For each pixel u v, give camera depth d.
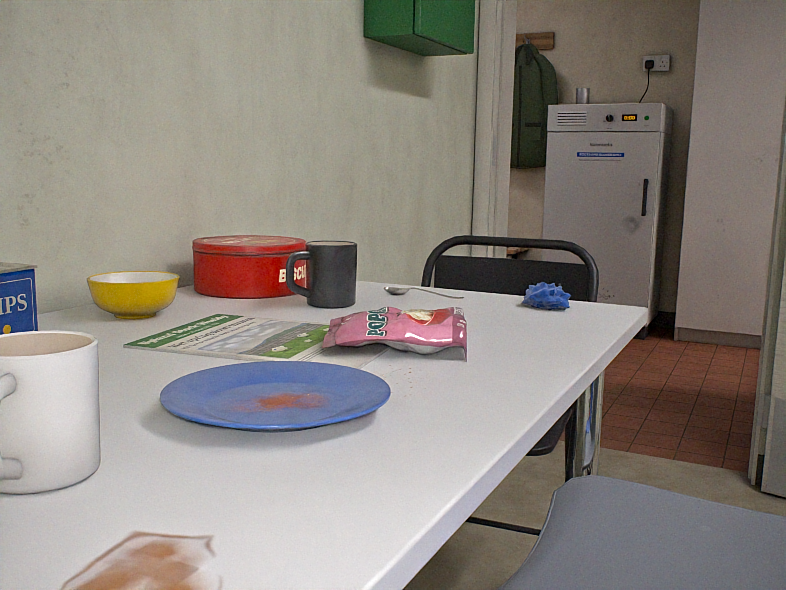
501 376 0.822
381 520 0.483
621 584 0.949
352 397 0.707
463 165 2.566
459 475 0.556
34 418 0.499
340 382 0.746
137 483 0.532
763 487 2.335
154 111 1.297
